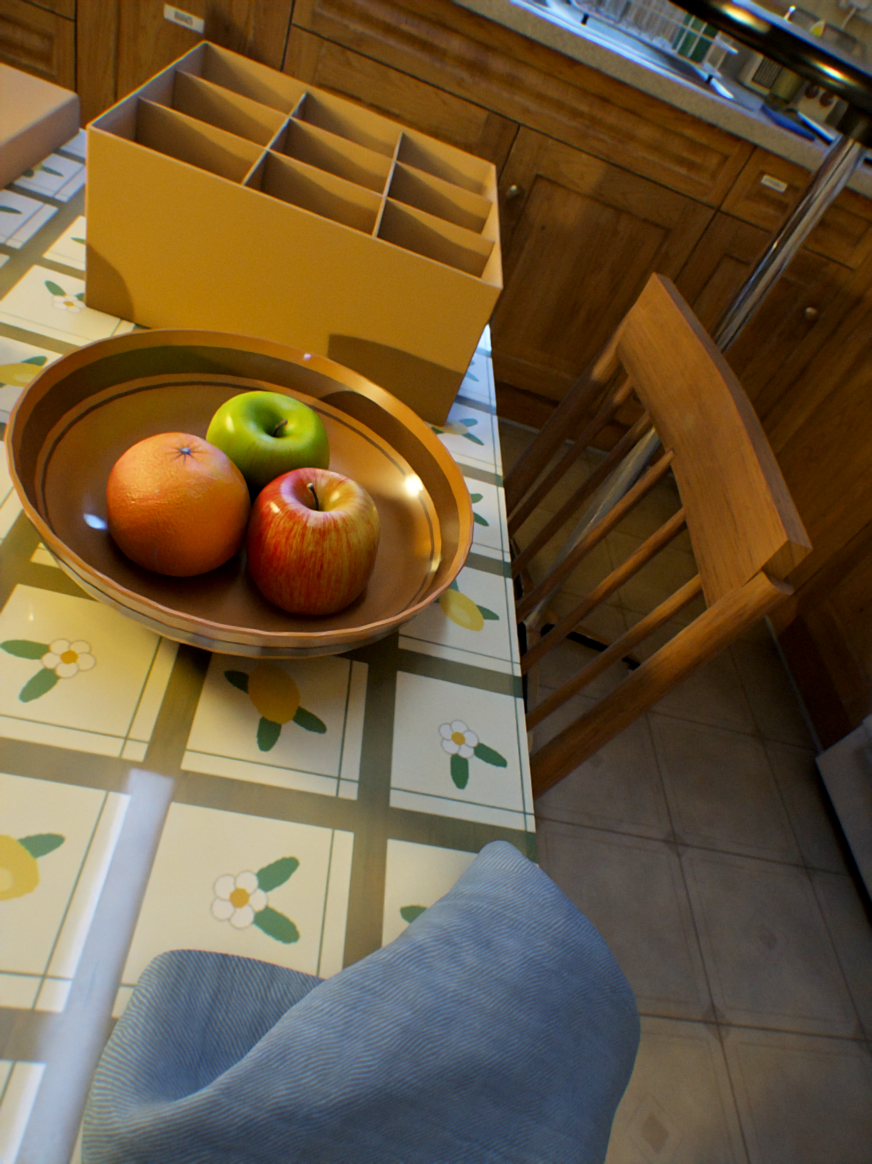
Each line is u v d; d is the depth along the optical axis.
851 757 1.496
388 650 0.440
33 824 0.307
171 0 1.418
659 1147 1.015
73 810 0.316
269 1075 0.245
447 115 1.552
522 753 0.421
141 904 0.303
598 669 0.596
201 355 0.469
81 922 0.289
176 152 0.564
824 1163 1.079
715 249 1.746
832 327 1.884
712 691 1.695
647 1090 1.059
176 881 0.311
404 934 0.304
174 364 0.462
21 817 0.307
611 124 1.562
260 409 0.431
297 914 0.320
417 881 0.349
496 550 0.536
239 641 0.327
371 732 0.397
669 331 0.641
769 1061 1.153
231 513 0.381
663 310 0.655
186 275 0.535
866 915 1.416
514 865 0.343
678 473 0.589
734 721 1.653
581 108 1.541
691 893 1.309
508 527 0.831
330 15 1.432
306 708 0.390
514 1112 0.283
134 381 0.447
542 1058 0.295
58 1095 0.255
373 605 0.430
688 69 1.728
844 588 1.661
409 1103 0.264
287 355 0.487
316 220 0.504
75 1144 0.248
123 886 0.305
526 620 1.491
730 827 1.443
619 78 1.468
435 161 0.733
